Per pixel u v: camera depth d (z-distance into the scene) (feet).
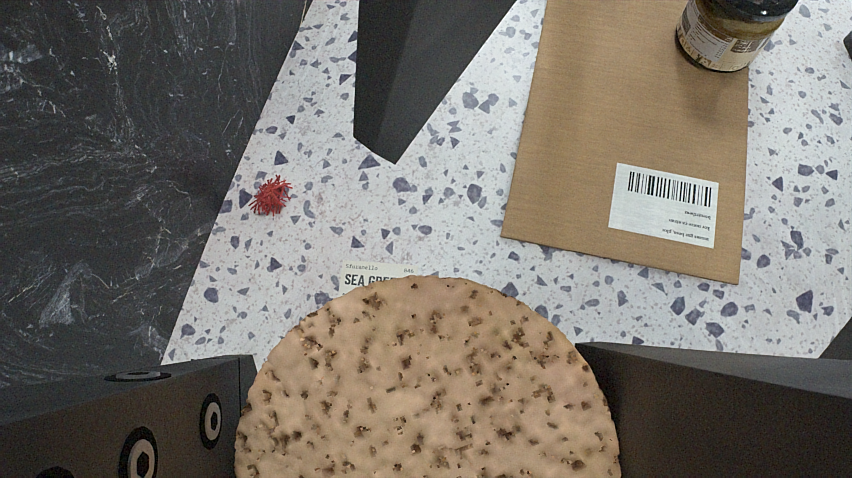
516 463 0.243
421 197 1.211
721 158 1.142
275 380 0.262
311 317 0.267
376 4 0.230
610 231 1.127
